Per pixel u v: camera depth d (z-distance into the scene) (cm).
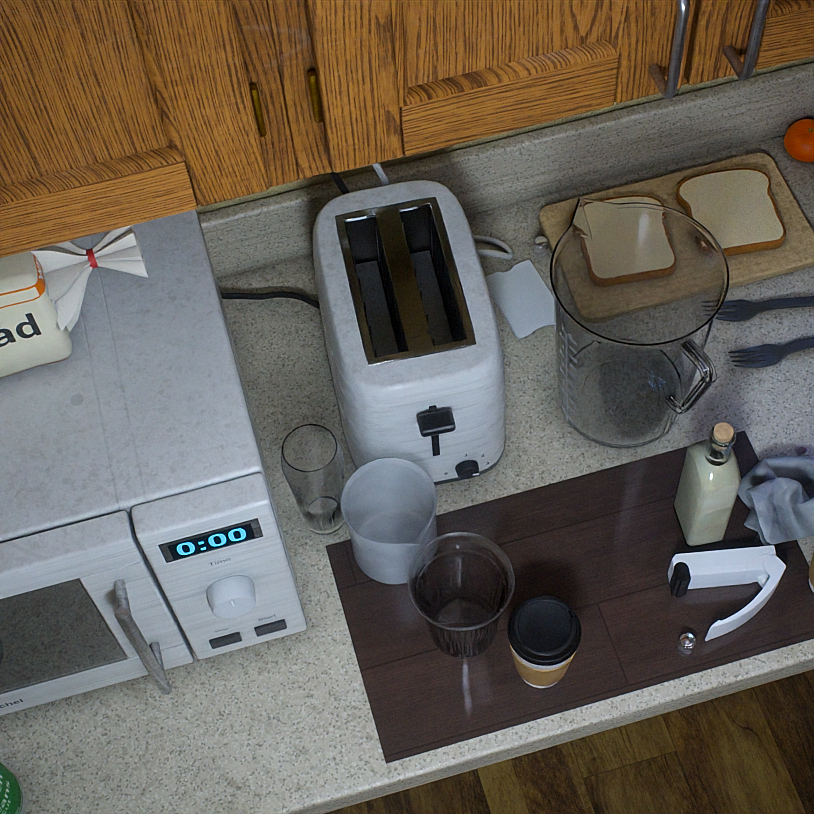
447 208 139.6
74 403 118.2
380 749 131.1
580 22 99.7
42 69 89.9
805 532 135.9
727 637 134.9
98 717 134.1
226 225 153.0
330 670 135.3
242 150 99.9
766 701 219.8
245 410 117.1
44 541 111.8
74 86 91.8
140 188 100.3
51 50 88.8
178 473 114.2
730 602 136.8
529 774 215.7
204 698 134.5
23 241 101.5
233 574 121.6
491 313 133.0
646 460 145.4
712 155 166.3
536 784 214.9
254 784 129.9
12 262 111.3
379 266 147.0
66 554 111.1
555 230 160.3
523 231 161.8
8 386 119.4
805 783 212.8
